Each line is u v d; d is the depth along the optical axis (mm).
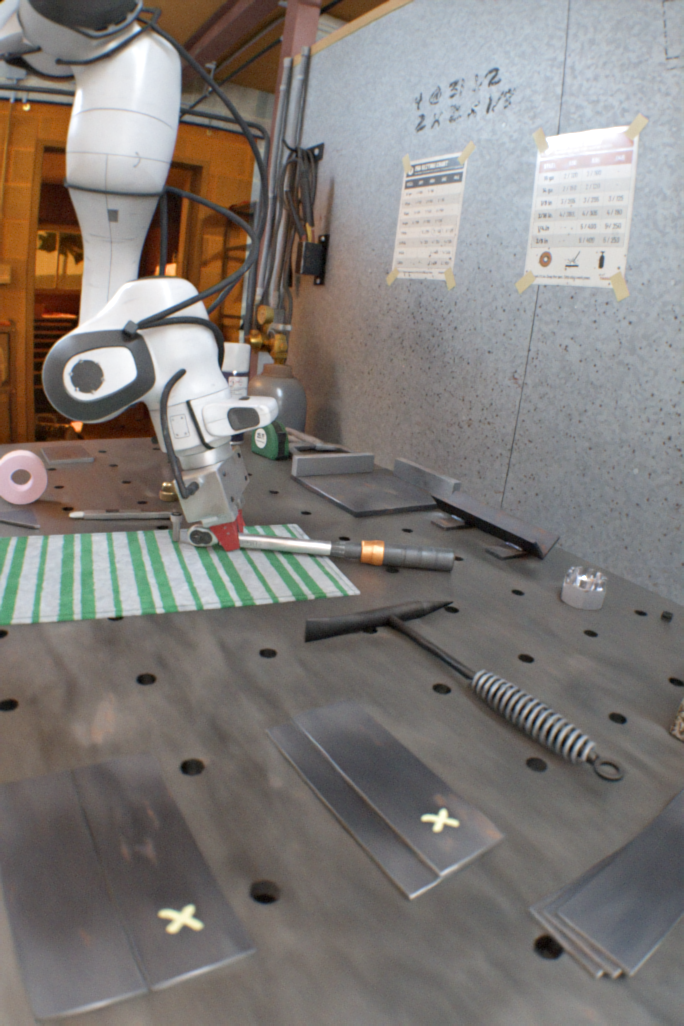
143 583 558
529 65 927
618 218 848
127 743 351
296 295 1730
